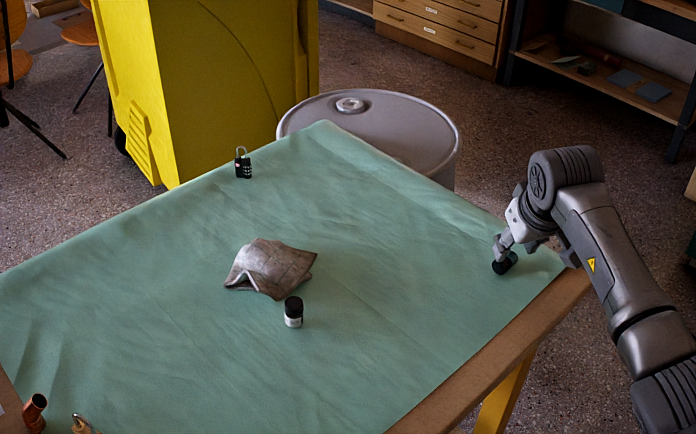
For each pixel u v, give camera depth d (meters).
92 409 0.735
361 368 0.802
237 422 0.731
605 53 3.134
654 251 2.291
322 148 1.214
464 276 0.940
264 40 1.903
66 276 0.919
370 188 1.114
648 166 2.771
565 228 0.642
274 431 0.724
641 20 2.598
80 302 0.878
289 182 1.124
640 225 2.417
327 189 1.109
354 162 1.177
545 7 3.376
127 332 0.837
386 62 3.558
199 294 0.899
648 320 0.510
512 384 1.078
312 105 1.621
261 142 2.149
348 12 4.118
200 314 0.869
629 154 2.848
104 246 0.974
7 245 2.245
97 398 0.749
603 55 3.131
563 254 0.741
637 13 2.597
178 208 1.053
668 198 2.572
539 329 0.858
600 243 0.586
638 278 0.548
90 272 0.928
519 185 0.779
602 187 0.631
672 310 0.526
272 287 0.905
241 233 1.010
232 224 1.027
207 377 0.783
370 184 1.123
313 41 2.001
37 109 3.095
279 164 1.167
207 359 0.806
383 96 1.670
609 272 0.567
